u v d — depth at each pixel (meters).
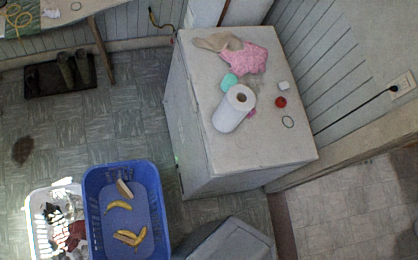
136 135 2.186
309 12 1.256
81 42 2.168
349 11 1.010
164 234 1.458
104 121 2.209
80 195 1.979
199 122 1.349
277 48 1.394
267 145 1.281
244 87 1.087
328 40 1.173
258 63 1.316
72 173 2.127
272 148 1.278
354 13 0.988
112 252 1.697
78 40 2.138
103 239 1.711
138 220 1.735
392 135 0.921
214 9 1.431
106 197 1.762
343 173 2.132
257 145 1.280
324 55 1.225
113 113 2.223
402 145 0.964
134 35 2.184
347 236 2.027
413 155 2.170
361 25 0.970
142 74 2.295
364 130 1.057
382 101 0.955
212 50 1.384
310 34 1.287
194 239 1.707
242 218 2.060
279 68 1.368
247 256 1.201
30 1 1.442
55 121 2.211
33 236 1.773
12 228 2.044
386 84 0.920
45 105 2.239
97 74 2.295
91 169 1.512
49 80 2.282
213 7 1.423
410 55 0.798
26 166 2.138
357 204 2.079
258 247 1.202
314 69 1.321
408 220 2.049
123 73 2.297
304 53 1.371
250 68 1.328
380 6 0.864
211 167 1.278
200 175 1.482
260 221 2.055
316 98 1.355
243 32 1.412
